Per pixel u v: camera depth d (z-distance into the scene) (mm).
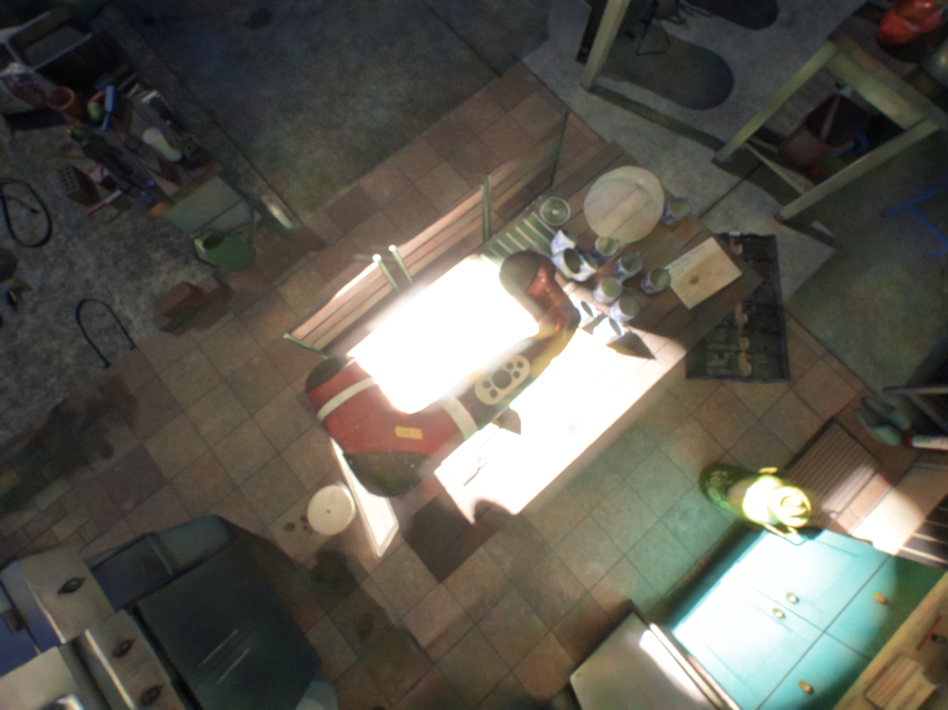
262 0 2387
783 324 1830
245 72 2283
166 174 1604
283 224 2024
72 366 2023
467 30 2349
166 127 1689
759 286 1884
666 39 2340
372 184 2141
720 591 1584
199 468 1837
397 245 2070
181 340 1961
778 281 1867
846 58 1483
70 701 845
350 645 1693
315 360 1943
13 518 1792
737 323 1844
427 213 2107
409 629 1706
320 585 1738
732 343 1815
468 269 1251
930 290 2027
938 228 2097
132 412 1888
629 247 1272
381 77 2280
